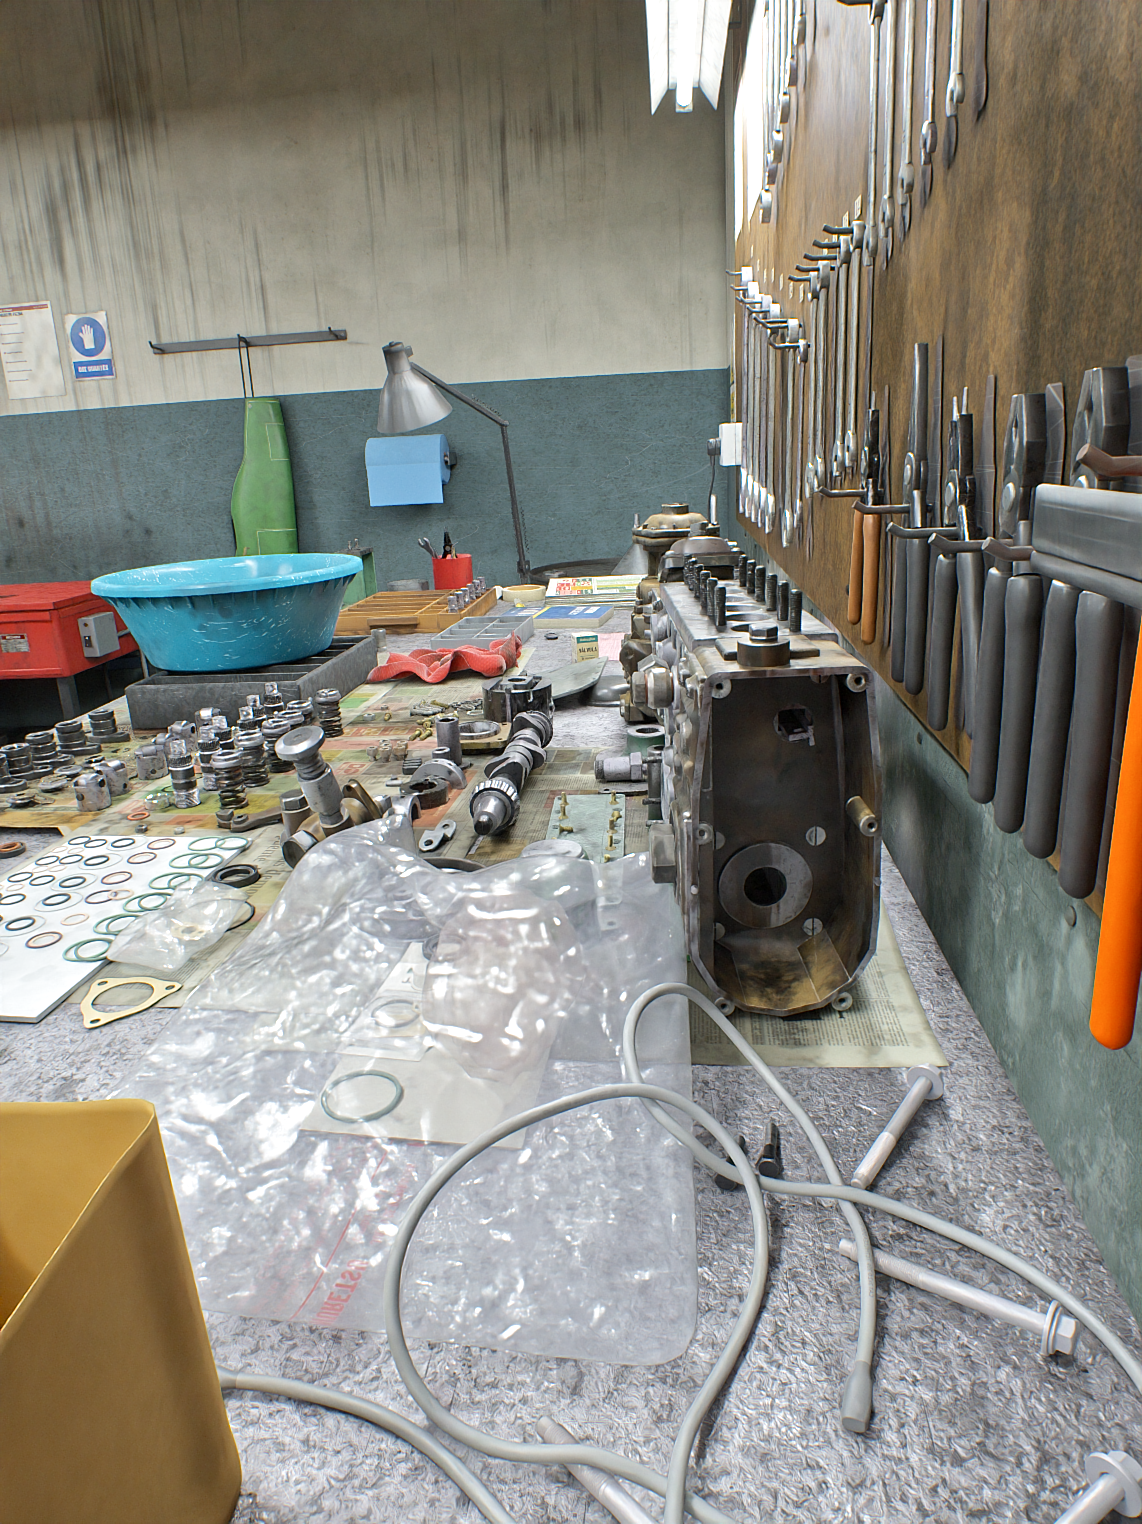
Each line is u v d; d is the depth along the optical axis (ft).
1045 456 1.246
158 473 10.894
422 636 6.113
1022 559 1.090
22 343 10.565
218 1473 0.987
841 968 1.889
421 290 10.082
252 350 10.404
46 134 9.893
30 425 10.844
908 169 1.809
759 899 2.367
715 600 1.997
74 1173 0.941
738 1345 1.176
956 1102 1.616
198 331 10.387
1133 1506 0.950
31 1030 1.960
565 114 9.469
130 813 3.186
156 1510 0.862
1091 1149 1.327
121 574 4.717
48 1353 0.718
